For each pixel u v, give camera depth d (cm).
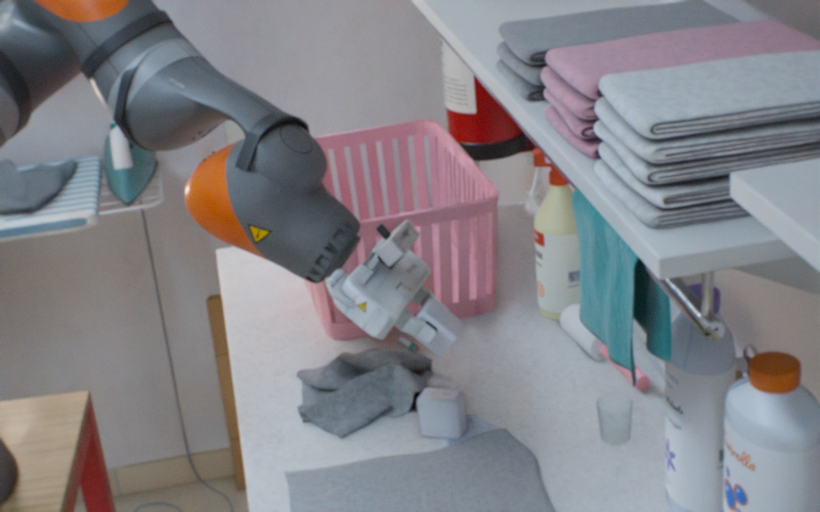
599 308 134.4
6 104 155.7
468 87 235.1
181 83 153.8
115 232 295.5
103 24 155.9
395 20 288.5
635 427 163.3
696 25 141.0
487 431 164.6
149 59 155.2
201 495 317.9
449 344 152.5
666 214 105.0
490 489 153.1
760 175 93.0
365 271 150.9
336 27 286.6
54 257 295.1
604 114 111.1
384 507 151.8
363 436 167.1
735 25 132.6
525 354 183.1
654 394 170.1
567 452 159.5
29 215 251.4
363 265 158.4
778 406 116.0
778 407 116.0
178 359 310.8
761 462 116.9
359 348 189.2
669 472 144.8
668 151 102.2
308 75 289.6
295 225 150.0
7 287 295.8
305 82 290.1
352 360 176.4
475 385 176.4
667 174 103.5
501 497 151.4
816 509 118.8
